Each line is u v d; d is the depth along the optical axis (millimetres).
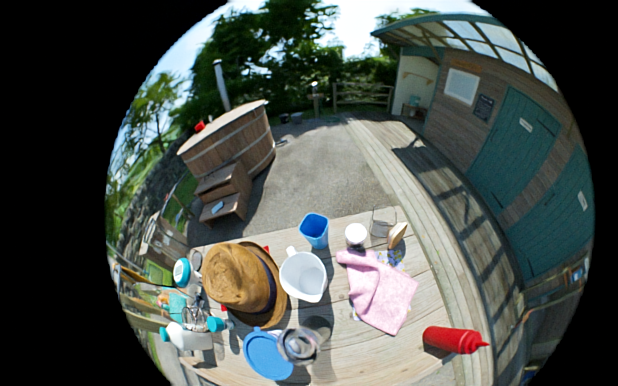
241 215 1335
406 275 349
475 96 1138
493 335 609
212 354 140
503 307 774
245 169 1525
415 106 3281
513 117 688
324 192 1673
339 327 276
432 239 1352
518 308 640
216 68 788
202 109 1985
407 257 384
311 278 341
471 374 390
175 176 1931
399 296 310
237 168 1315
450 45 812
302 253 280
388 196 1666
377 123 3105
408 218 1495
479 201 1726
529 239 877
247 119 1210
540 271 571
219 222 1378
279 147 2344
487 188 1642
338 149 2245
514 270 1015
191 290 249
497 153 1252
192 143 838
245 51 1918
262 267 311
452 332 169
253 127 1368
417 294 322
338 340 256
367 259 356
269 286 294
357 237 360
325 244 375
